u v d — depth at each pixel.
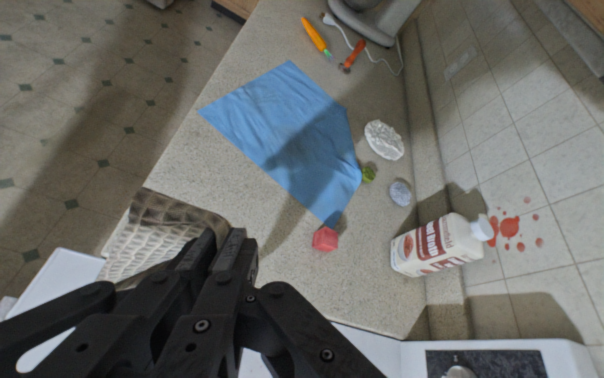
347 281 0.541
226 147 0.559
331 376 0.060
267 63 0.752
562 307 0.412
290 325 0.074
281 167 0.599
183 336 0.064
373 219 0.657
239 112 0.618
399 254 0.597
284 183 0.582
